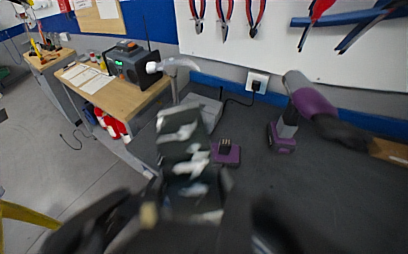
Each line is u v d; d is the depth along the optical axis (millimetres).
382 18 318
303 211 323
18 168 1528
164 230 56
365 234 308
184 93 788
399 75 367
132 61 802
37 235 1026
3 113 2548
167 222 70
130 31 994
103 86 973
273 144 432
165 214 1023
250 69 595
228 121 593
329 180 361
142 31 928
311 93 314
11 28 3396
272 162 413
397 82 373
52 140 1844
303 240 62
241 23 524
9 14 3288
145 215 69
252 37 502
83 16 1245
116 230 84
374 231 312
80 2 1166
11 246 1024
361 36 356
